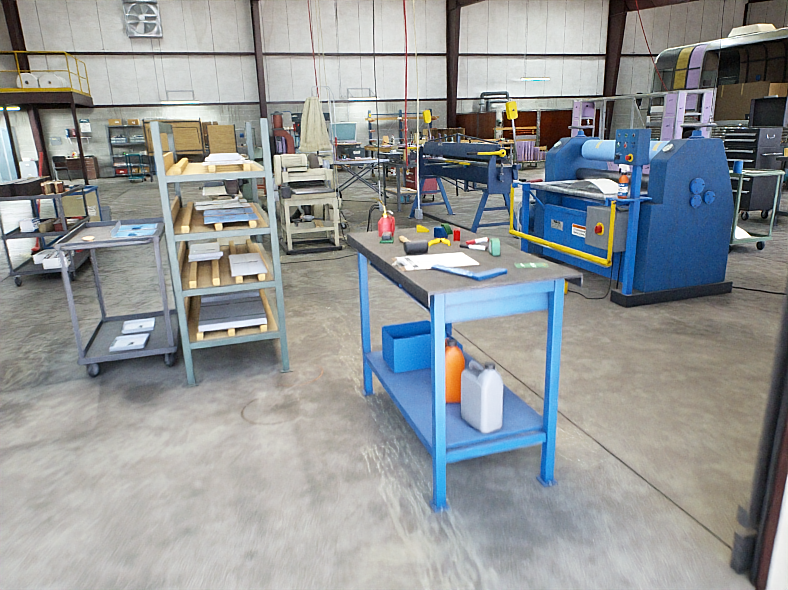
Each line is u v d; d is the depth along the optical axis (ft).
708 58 60.061
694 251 14.935
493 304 6.861
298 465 8.284
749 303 14.727
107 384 11.201
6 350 13.186
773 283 16.394
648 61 85.432
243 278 11.275
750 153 25.400
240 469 8.234
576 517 7.004
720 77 59.991
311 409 9.927
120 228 12.655
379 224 9.369
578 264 17.360
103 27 63.750
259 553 6.584
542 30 79.187
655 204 14.191
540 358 11.743
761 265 18.388
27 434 9.408
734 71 58.313
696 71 53.070
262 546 6.693
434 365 6.677
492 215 30.160
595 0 80.366
